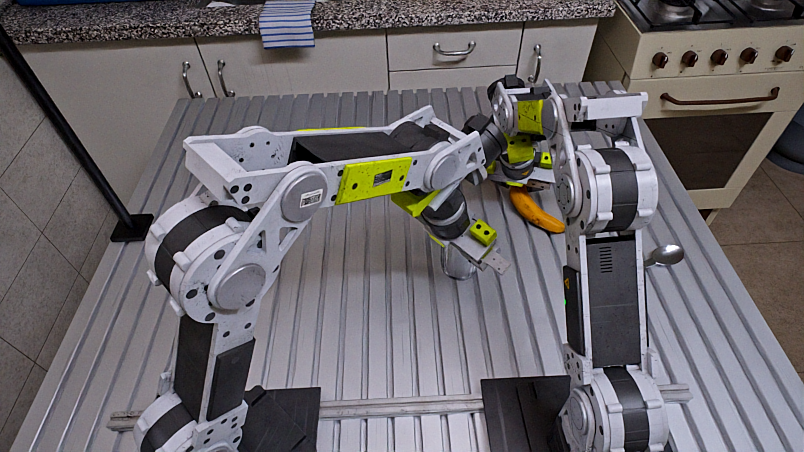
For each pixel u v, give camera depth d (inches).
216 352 15.90
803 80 50.39
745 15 47.49
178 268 13.58
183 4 50.25
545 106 20.06
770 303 64.24
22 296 51.32
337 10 48.57
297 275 32.75
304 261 34.11
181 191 38.45
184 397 18.23
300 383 27.70
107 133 57.33
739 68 49.15
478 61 52.92
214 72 52.17
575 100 17.98
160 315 31.11
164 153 41.67
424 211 23.74
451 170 20.13
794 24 46.94
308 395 26.18
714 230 72.77
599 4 48.12
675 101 49.88
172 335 29.94
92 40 47.59
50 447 25.70
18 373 50.25
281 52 50.87
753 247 70.48
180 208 14.53
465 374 28.32
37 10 50.01
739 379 27.29
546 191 37.53
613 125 19.81
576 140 41.54
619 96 19.16
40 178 54.85
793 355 59.35
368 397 27.07
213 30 47.48
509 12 47.77
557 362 28.19
